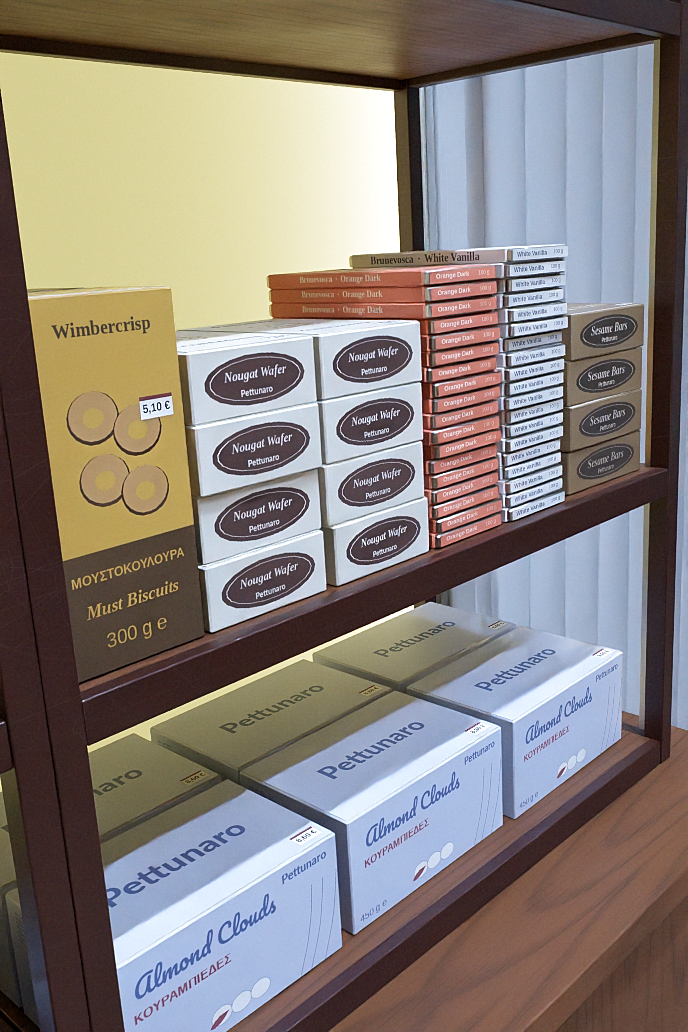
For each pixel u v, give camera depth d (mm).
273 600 625
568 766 948
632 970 835
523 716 876
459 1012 707
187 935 628
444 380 716
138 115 852
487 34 843
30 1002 678
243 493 600
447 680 953
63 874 519
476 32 833
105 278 851
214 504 585
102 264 847
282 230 983
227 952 655
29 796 498
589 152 1416
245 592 608
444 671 973
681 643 1859
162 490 554
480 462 759
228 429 579
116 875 680
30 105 783
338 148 1021
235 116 924
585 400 860
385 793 763
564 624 1548
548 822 883
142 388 536
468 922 800
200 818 743
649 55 1494
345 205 1039
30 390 468
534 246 769
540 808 907
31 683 490
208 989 648
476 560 742
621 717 1015
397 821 770
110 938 546
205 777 801
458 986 732
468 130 1222
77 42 786
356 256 844
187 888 662
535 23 810
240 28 769
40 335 490
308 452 626
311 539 641
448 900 786
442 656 1009
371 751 827
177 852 702
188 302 915
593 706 968
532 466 808
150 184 869
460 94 1174
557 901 819
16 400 464
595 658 984
